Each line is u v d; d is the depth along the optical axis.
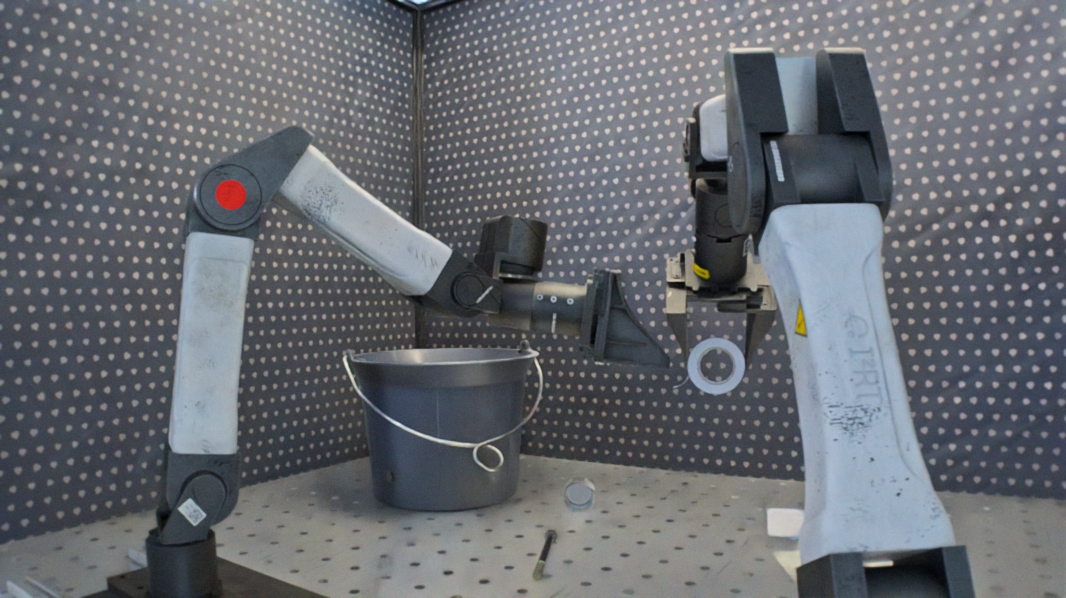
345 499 1.097
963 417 0.991
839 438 0.333
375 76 1.470
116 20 0.989
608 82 1.326
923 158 1.028
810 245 0.383
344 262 1.383
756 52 0.440
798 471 1.125
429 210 1.559
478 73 1.492
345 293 1.383
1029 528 0.814
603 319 0.753
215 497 0.583
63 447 0.907
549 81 1.396
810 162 0.408
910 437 0.329
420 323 1.543
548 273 1.392
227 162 0.597
